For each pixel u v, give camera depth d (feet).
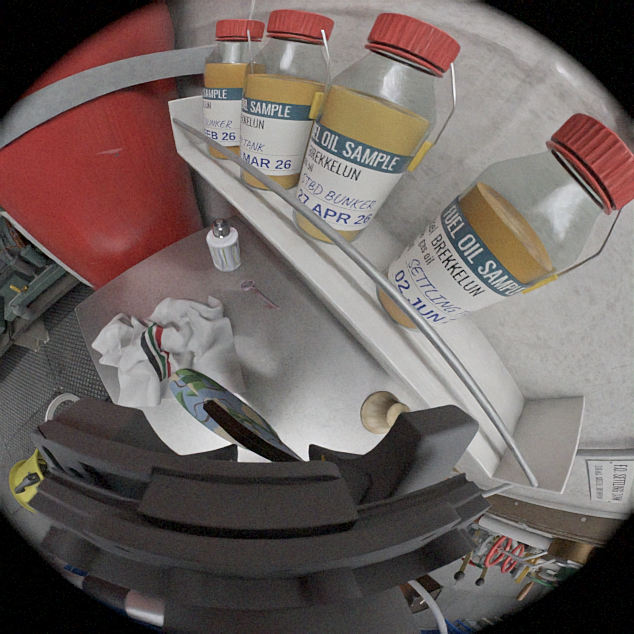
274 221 0.504
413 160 0.287
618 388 0.197
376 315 0.470
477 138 0.250
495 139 0.225
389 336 0.458
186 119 0.453
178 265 1.075
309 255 0.487
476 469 1.046
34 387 1.977
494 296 0.258
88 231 0.660
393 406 0.901
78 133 0.270
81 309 0.807
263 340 1.048
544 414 0.396
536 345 0.409
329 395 1.023
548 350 0.381
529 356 0.442
